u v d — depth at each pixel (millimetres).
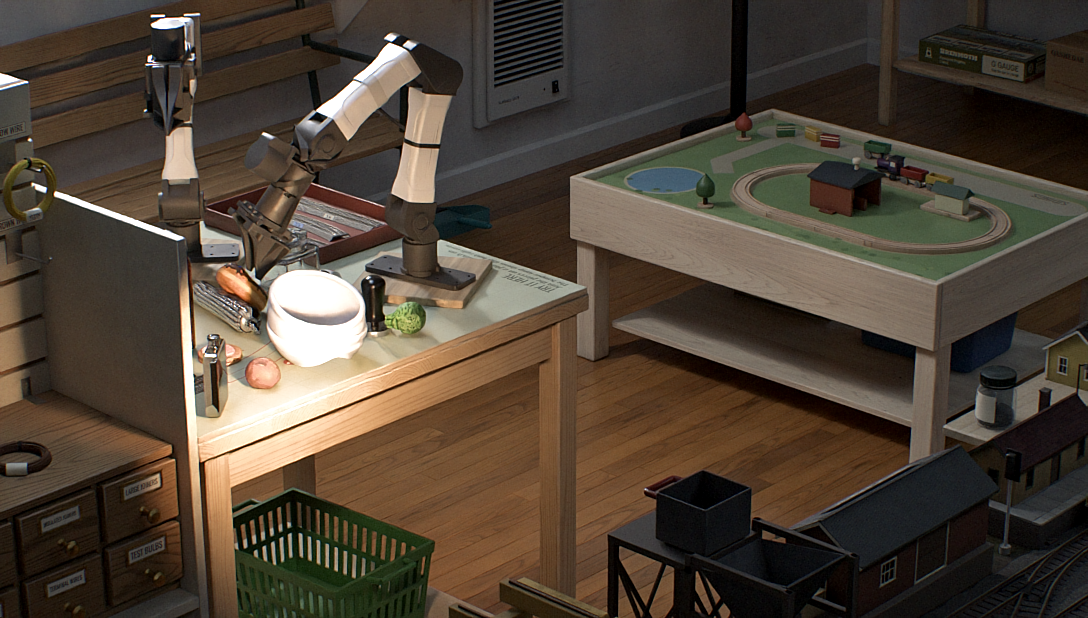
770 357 6225
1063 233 5962
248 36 6771
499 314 4433
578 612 2784
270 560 4926
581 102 7967
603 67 8003
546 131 7881
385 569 4643
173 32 4271
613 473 5835
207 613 4056
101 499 3883
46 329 4133
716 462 5888
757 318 6466
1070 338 4225
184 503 3989
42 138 6318
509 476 5822
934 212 6108
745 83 8135
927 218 6076
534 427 6077
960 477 3454
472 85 7586
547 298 4504
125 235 3905
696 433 6041
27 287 4082
